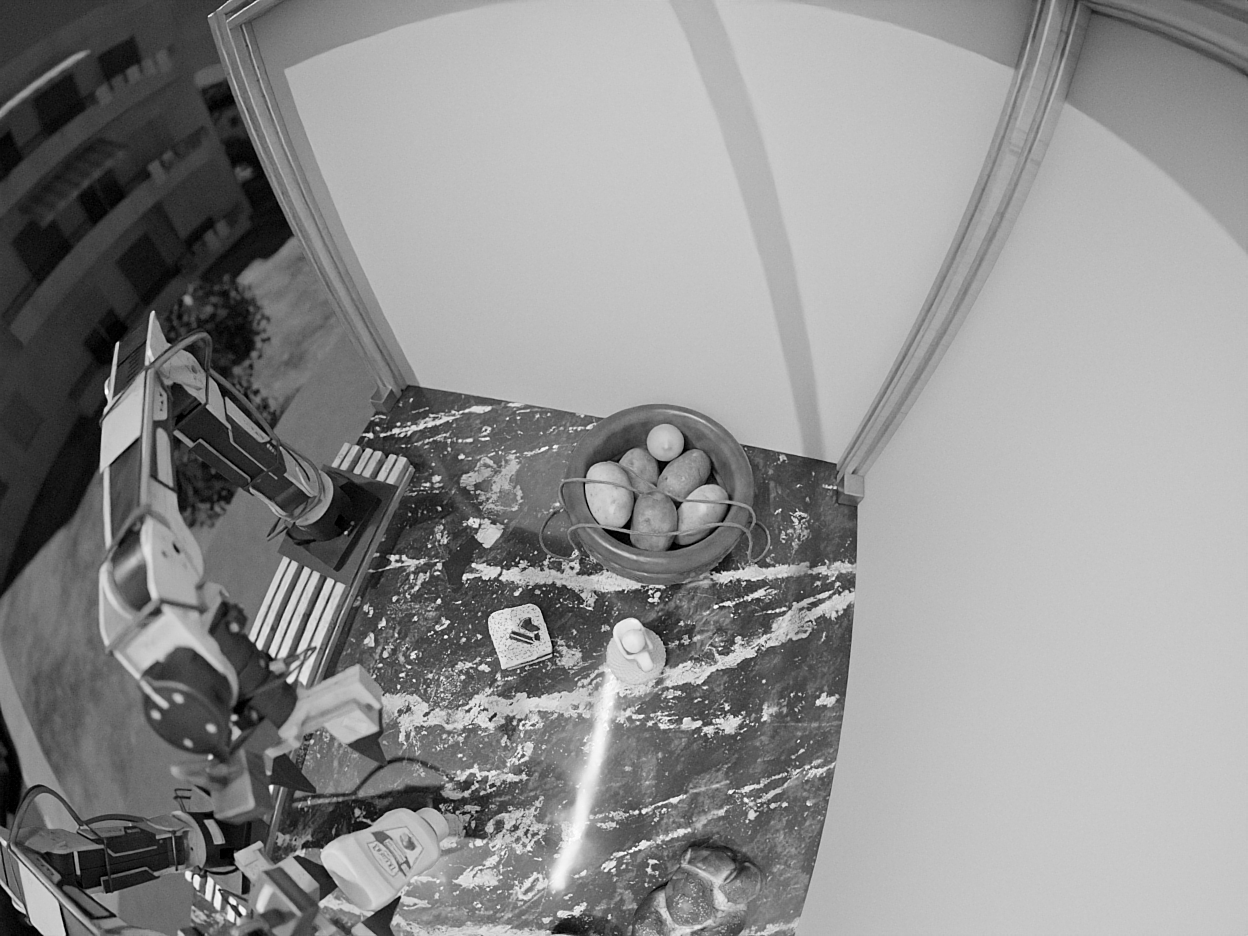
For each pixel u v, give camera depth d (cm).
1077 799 13.8
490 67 35.6
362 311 71.2
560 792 51.0
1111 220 18.2
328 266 60.3
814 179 39.6
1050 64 18.0
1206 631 9.4
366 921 21.2
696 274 53.8
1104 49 12.6
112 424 22.2
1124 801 10.3
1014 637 26.3
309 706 27.2
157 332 27.8
